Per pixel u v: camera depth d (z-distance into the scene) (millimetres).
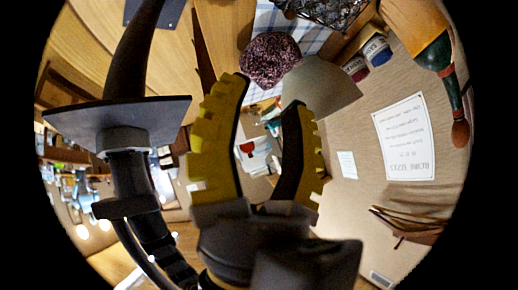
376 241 196
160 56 868
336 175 557
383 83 225
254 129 548
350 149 432
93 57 353
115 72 176
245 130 505
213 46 117
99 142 119
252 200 2673
